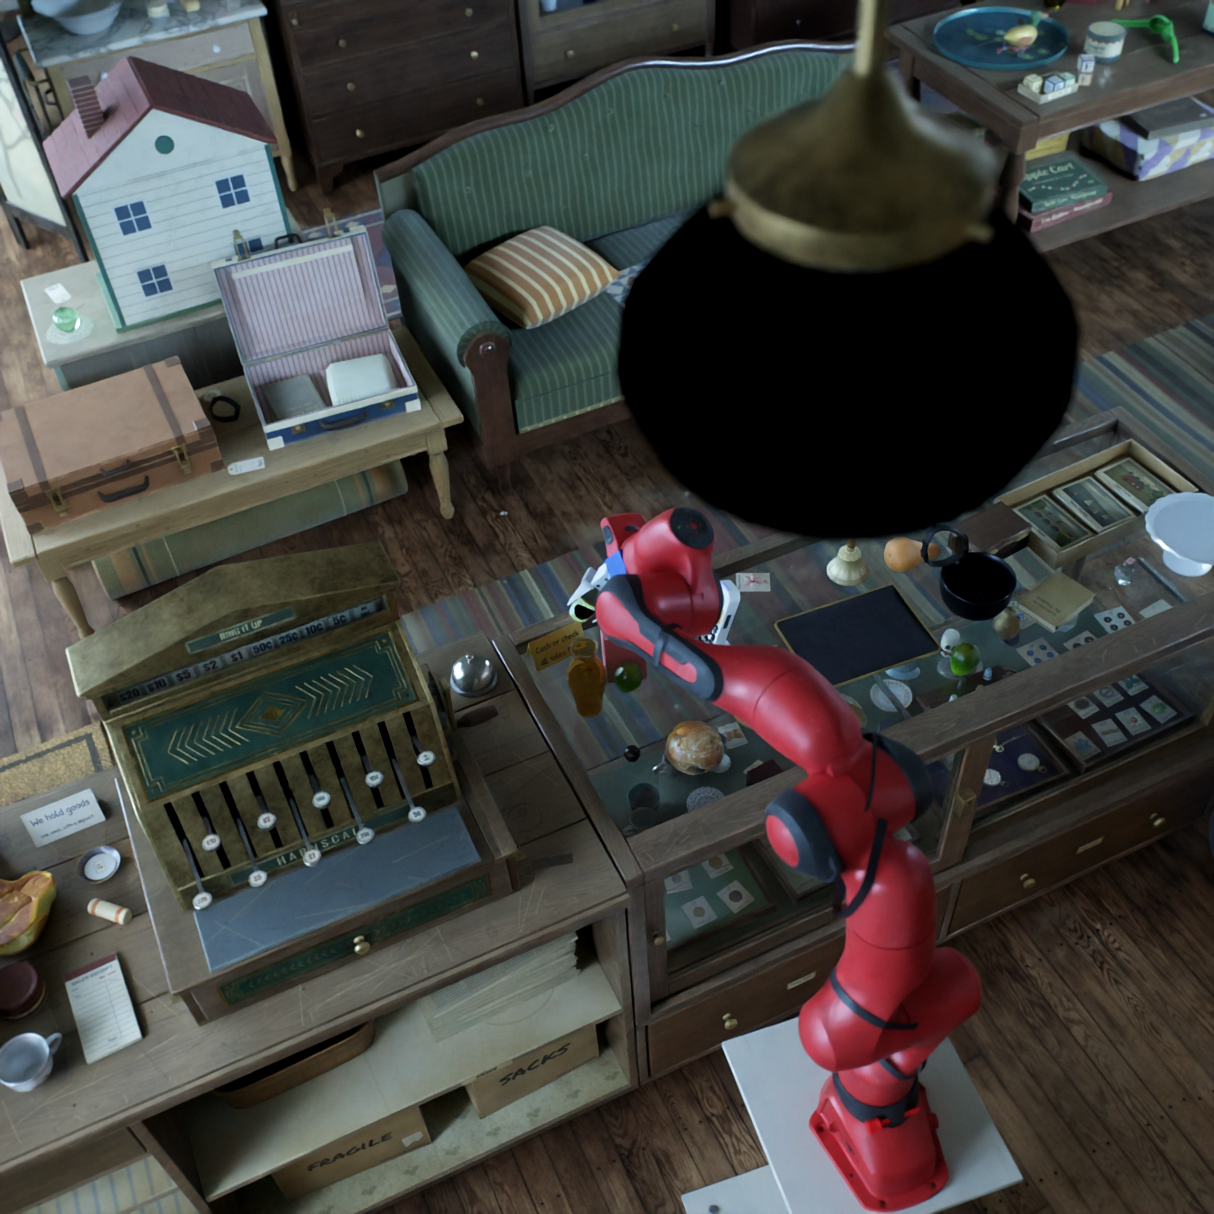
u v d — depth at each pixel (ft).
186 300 12.708
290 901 6.677
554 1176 9.105
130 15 16.474
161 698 6.459
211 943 6.540
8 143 16.131
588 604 6.917
